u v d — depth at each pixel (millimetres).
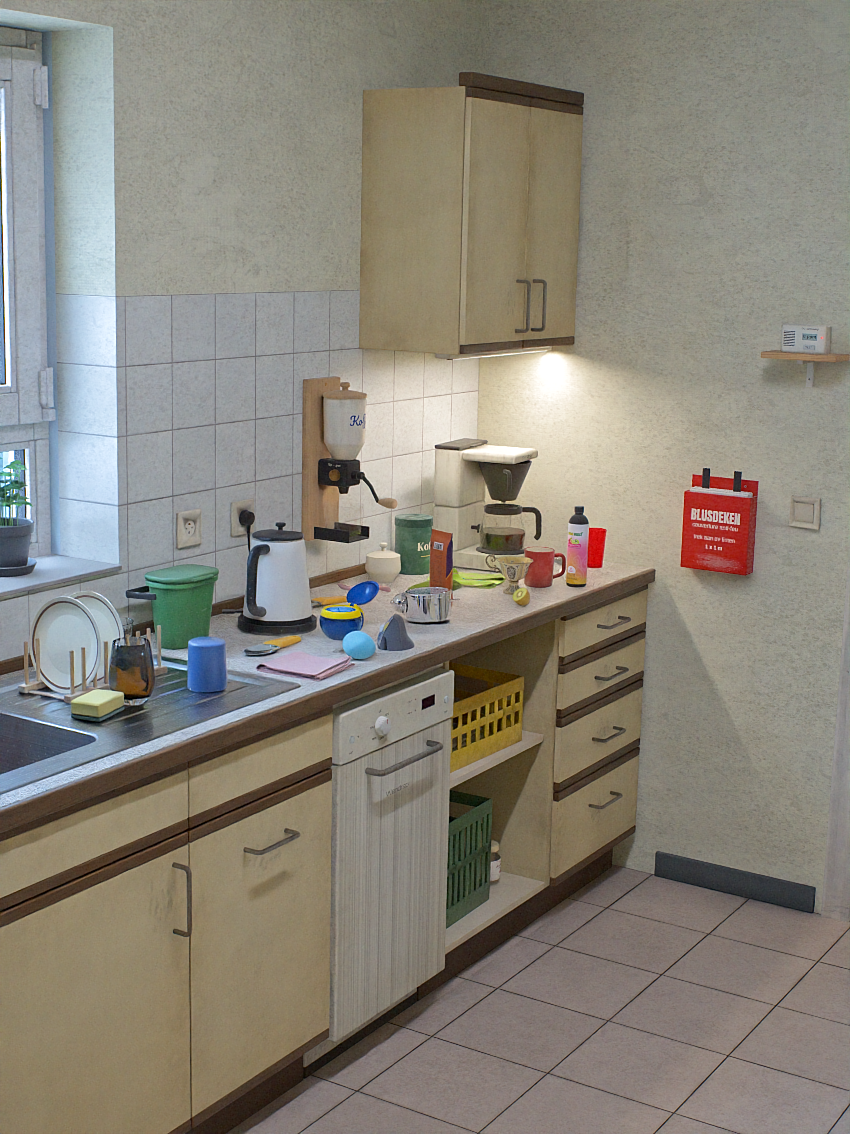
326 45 3989
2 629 3322
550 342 4474
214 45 3644
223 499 3872
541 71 4546
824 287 4216
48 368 3565
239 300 3830
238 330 3841
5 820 2559
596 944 4262
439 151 4048
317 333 4106
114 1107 2902
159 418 3646
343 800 3392
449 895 3994
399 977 3676
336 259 4134
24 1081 2697
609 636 4415
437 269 4103
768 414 4349
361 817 3459
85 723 3004
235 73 3716
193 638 3584
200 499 3801
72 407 3594
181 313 3664
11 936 2631
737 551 4398
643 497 4581
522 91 4180
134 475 3600
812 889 4474
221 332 3790
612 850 4781
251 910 3181
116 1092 2901
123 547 3598
